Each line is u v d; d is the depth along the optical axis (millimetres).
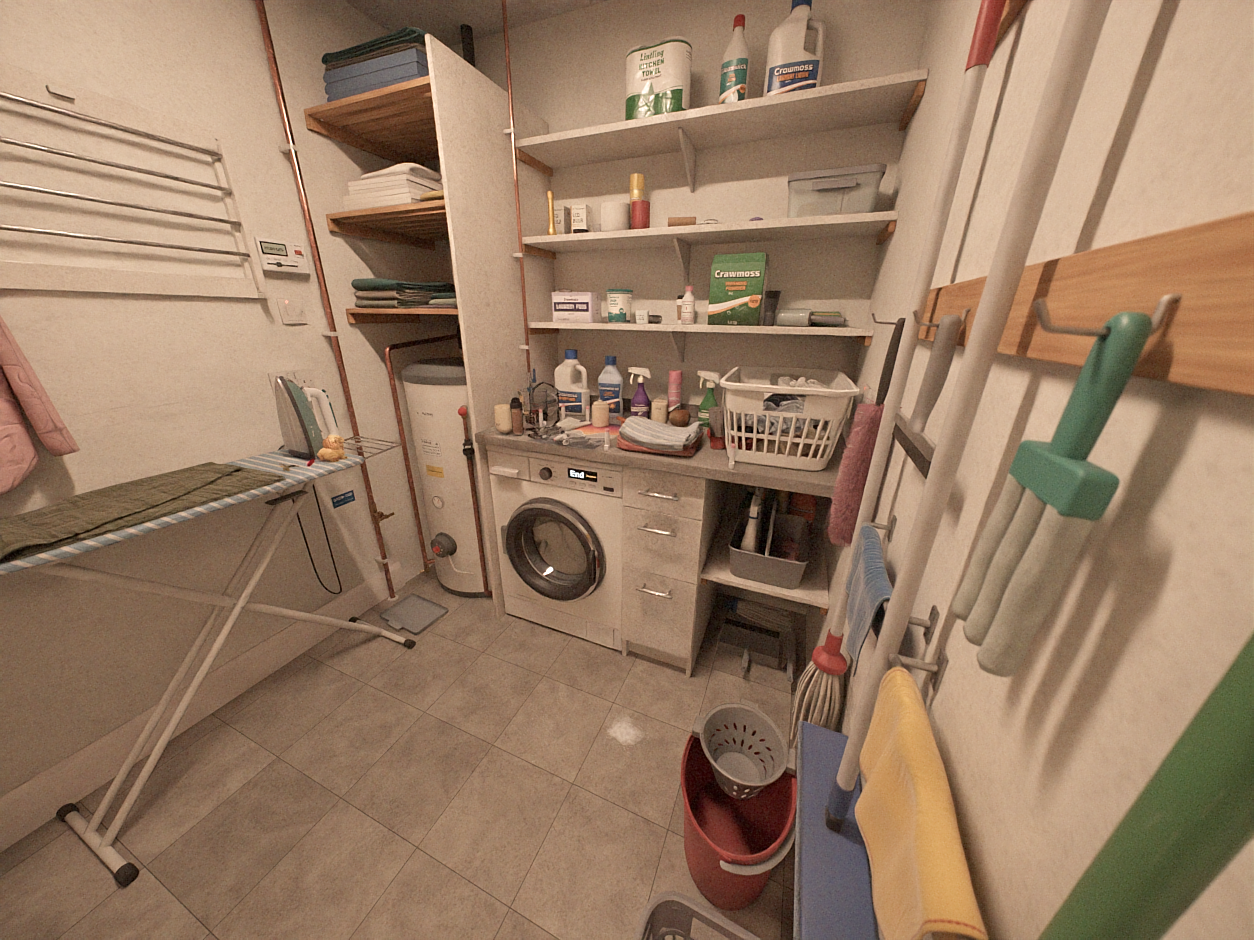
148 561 1247
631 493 1414
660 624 1548
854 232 1356
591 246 1690
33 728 1091
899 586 472
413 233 1813
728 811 1165
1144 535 237
